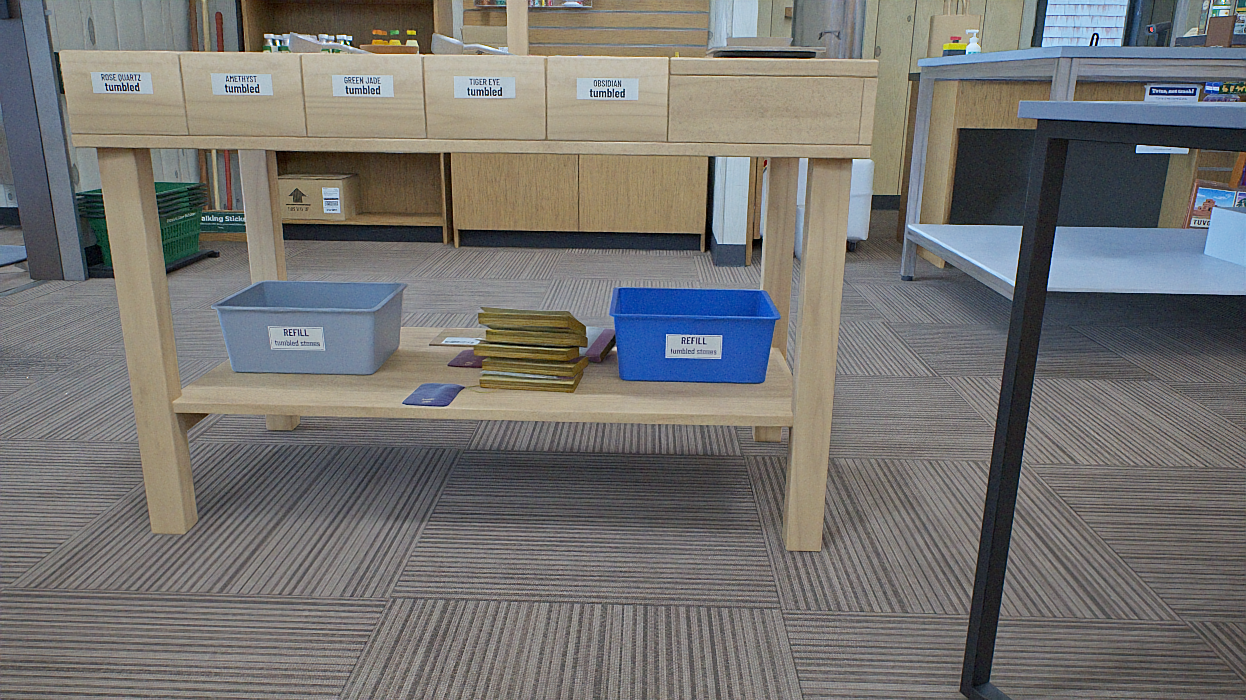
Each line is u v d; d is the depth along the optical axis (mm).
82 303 3223
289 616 1360
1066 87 2372
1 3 3271
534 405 1550
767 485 1826
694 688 1209
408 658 1265
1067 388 2439
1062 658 1283
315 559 1523
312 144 1377
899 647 1303
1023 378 1052
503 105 1352
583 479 1843
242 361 1690
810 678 1233
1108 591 1455
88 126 1381
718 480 1846
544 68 1336
